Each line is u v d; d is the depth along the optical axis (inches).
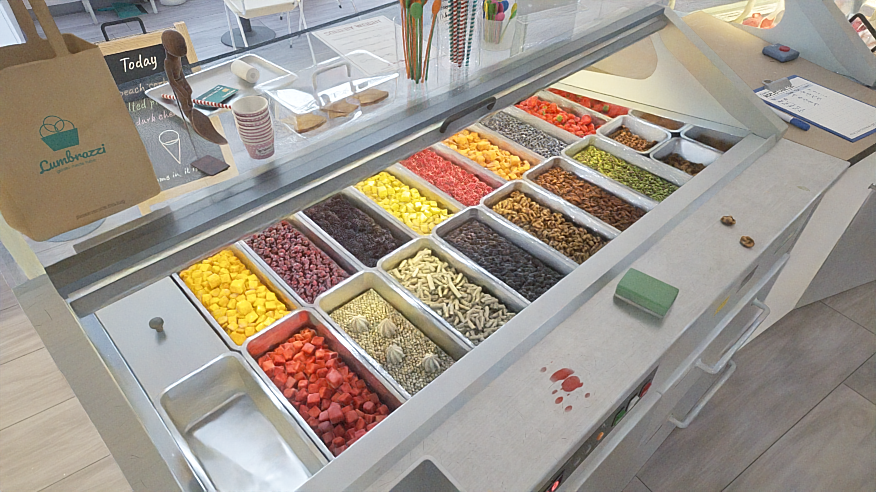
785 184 53.93
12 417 76.97
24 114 29.90
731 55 75.13
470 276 50.15
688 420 60.69
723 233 48.74
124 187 34.91
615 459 49.36
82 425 75.95
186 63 95.67
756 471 71.10
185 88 35.26
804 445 73.71
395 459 33.35
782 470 71.23
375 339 46.22
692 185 53.63
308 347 44.85
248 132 37.80
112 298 31.92
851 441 74.20
